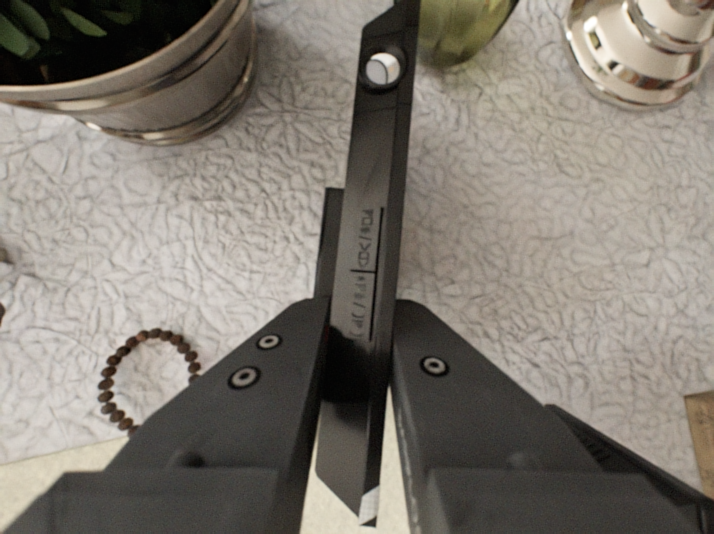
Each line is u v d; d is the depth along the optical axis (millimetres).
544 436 54
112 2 101
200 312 175
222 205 182
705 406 181
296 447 53
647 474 105
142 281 174
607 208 202
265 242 182
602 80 199
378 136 96
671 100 203
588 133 207
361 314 88
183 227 179
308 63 196
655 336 195
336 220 182
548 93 207
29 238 172
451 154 197
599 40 193
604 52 194
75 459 158
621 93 199
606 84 199
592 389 189
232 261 179
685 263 202
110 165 179
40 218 173
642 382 192
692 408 187
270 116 190
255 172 186
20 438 161
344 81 196
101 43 119
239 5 126
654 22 176
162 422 56
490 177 198
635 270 199
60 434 163
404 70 95
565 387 187
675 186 208
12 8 85
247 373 68
